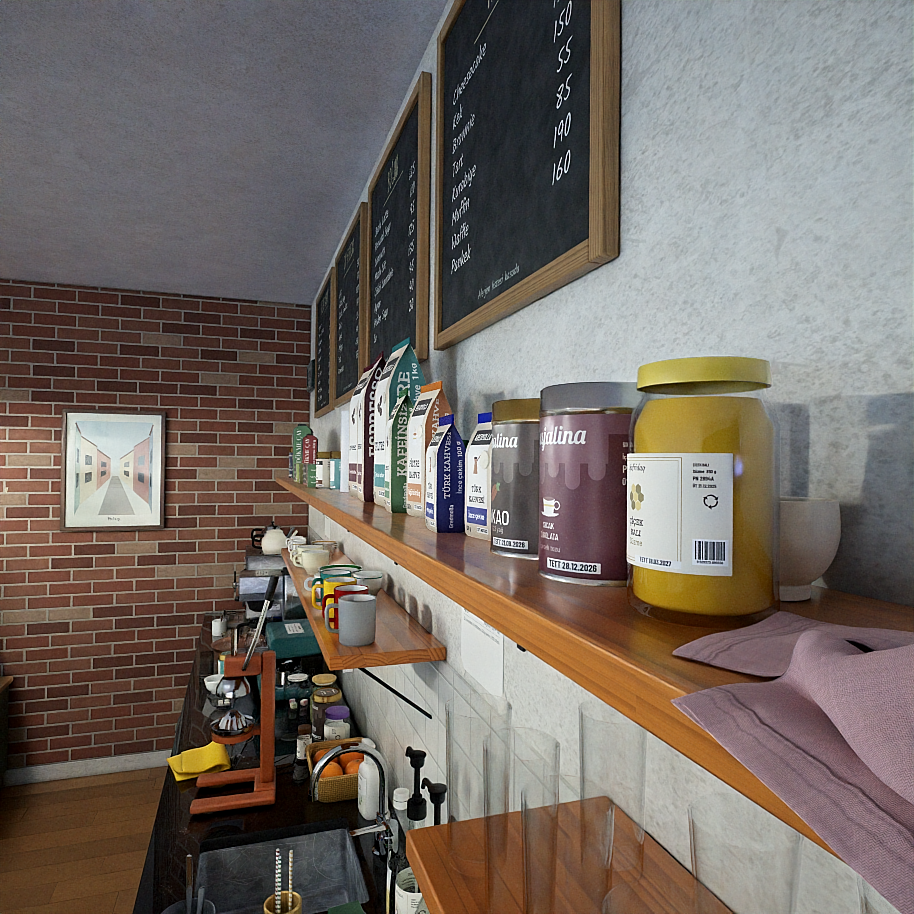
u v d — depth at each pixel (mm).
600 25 741
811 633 238
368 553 2181
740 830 552
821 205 483
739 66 566
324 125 1922
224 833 1618
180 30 1502
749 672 271
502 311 1015
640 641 322
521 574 512
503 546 608
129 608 3789
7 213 2642
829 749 196
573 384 476
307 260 3222
